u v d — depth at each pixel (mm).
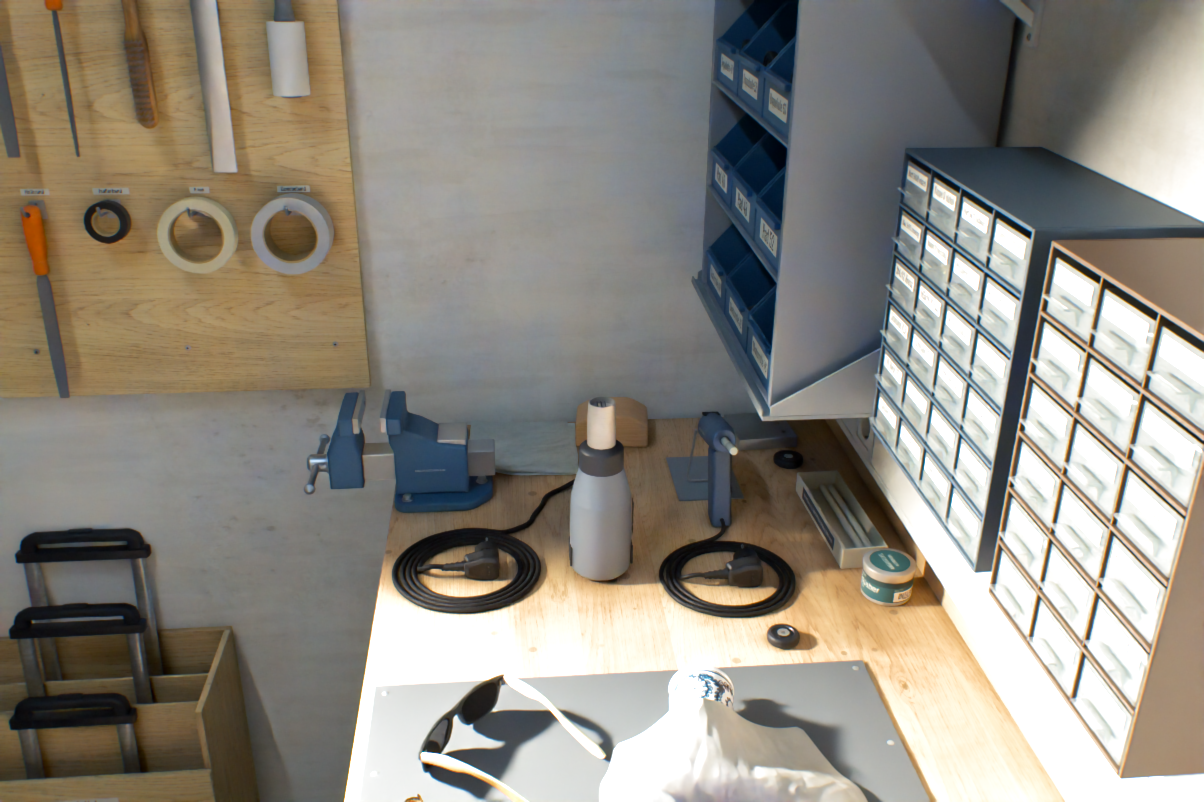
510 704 1252
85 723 1875
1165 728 770
